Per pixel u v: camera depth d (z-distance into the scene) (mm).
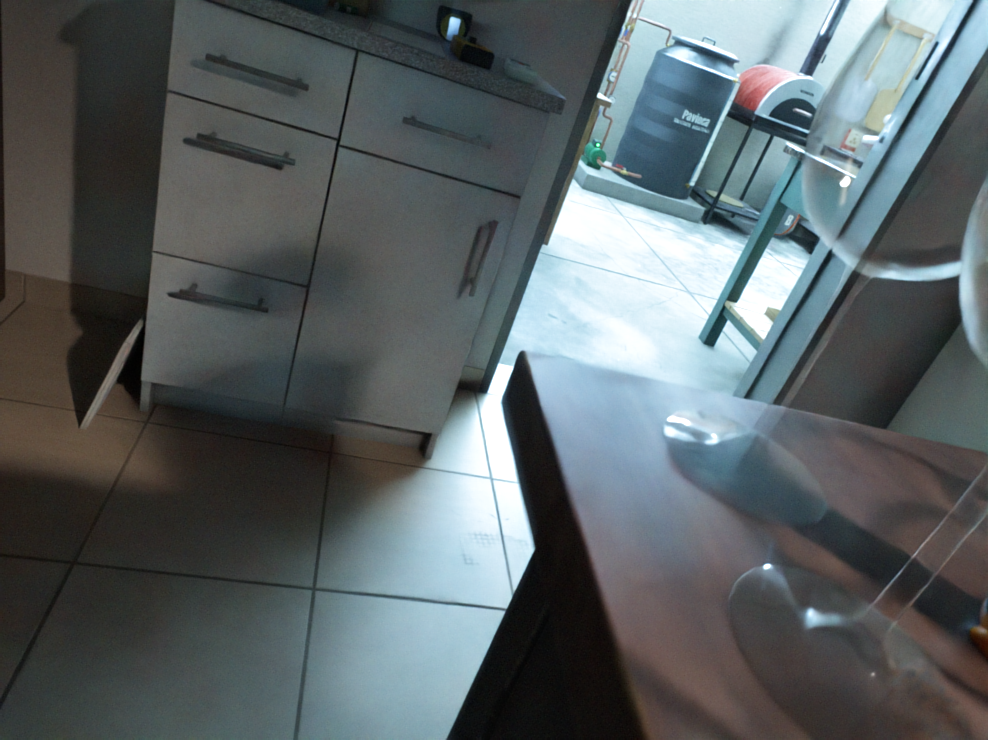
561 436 289
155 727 966
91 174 1589
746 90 5146
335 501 1462
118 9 1434
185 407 1560
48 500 1232
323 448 1598
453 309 1469
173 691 1016
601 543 237
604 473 275
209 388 1482
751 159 5824
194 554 1234
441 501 1571
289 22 1139
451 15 1453
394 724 1082
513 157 1322
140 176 1607
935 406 2098
